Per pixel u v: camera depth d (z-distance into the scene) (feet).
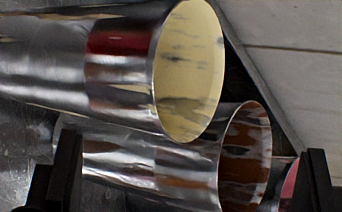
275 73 2.863
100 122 2.409
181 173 2.233
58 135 2.477
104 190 2.760
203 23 2.092
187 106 2.136
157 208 2.820
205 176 2.190
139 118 1.934
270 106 2.991
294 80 2.861
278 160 2.661
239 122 2.447
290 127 3.172
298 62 2.741
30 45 2.061
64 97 2.038
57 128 2.485
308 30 2.544
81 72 1.966
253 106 2.353
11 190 2.357
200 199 2.234
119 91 1.915
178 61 2.177
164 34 2.166
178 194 2.274
